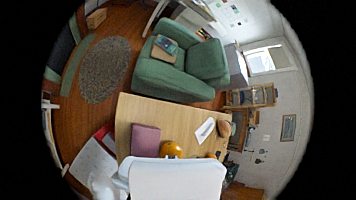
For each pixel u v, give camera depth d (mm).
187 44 706
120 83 769
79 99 442
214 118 425
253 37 1168
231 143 1742
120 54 743
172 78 455
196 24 663
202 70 569
